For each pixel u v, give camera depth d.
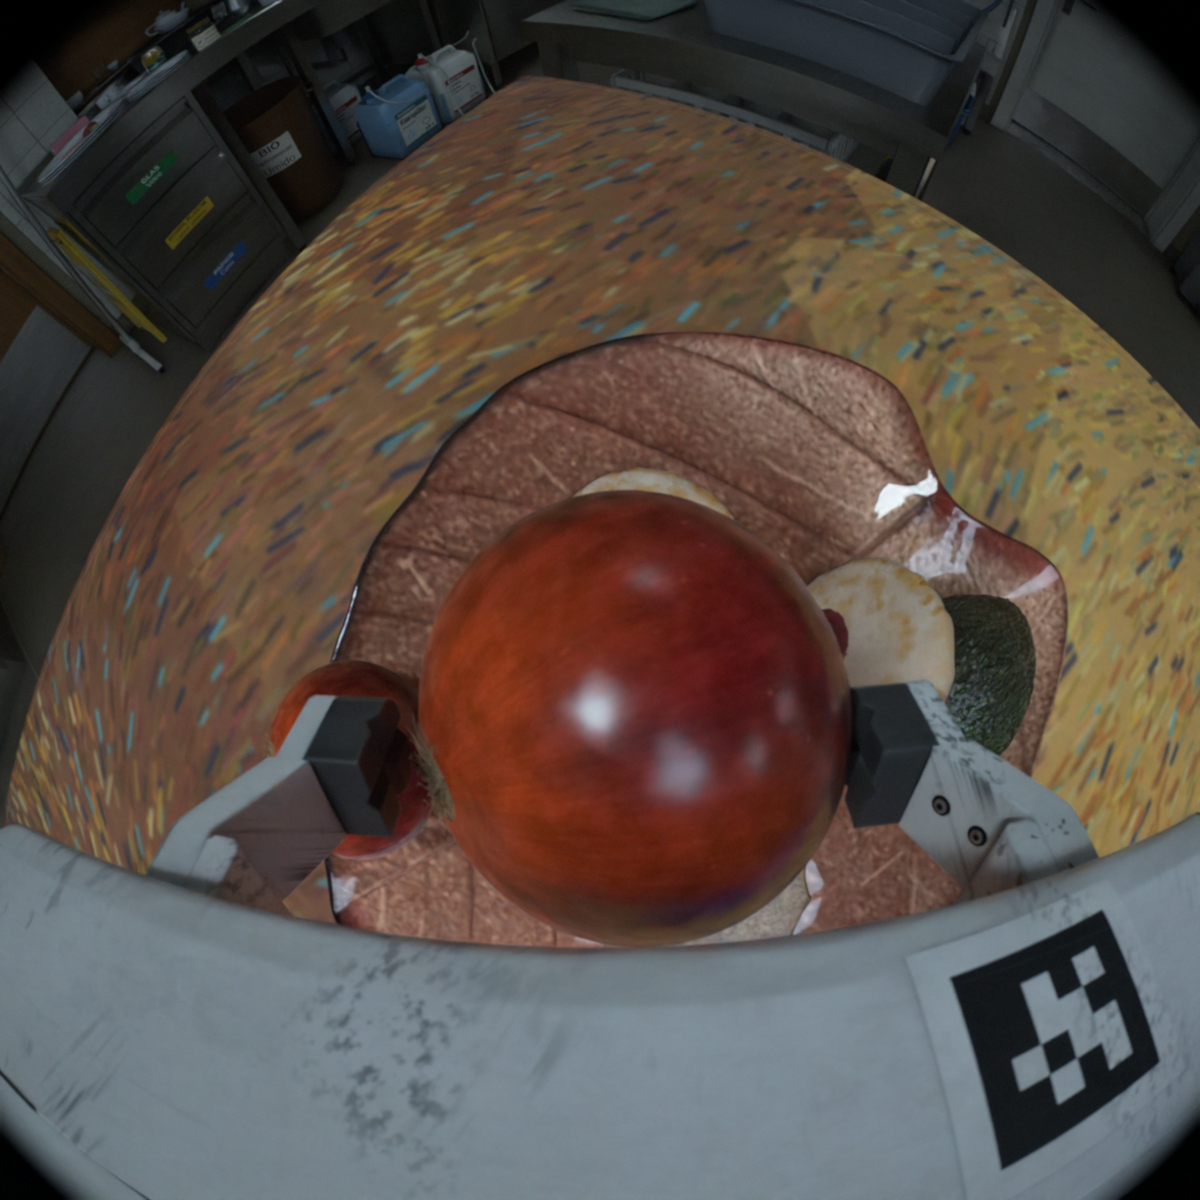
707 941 0.217
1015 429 0.270
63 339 1.404
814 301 0.294
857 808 0.083
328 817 0.083
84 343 1.519
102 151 0.628
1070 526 0.257
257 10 0.722
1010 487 0.264
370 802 0.083
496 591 0.078
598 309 0.302
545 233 0.318
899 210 0.308
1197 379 1.187
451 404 0.297
